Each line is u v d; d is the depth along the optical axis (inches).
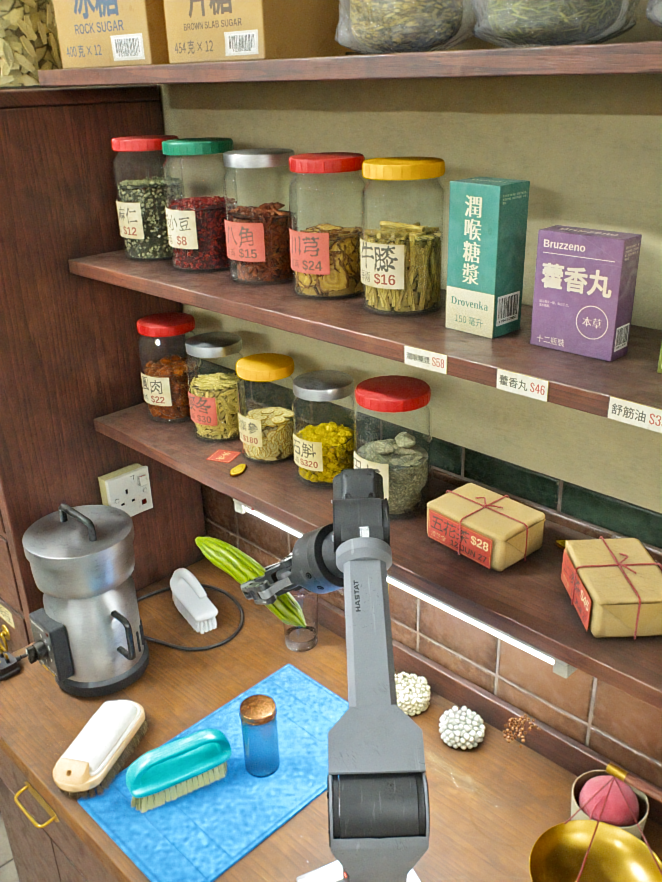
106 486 59.00
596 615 33.60
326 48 38.98
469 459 45.93
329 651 57.52
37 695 54.30
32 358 53.62
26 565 57.53
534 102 36.65
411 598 53.13
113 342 57.52
